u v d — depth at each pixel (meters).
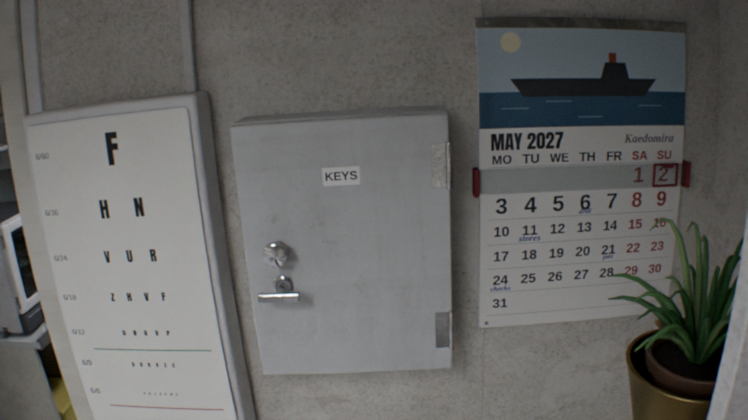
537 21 0.671
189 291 0.713
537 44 0.681
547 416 0.848
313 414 0.846
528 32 0.677
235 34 0.686
